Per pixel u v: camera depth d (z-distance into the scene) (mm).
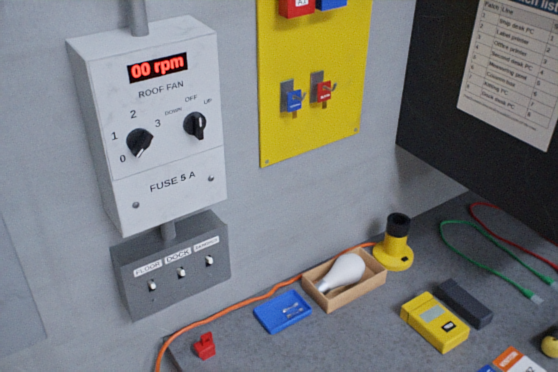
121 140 621
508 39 761
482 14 783
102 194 717
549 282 1032
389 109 977
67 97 636
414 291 1025
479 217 1204
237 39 727
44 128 639
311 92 835
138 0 586
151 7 640
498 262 1089
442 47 865
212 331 949
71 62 612
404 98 974
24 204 672
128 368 927
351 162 991
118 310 848
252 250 957
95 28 615
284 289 1029
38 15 575
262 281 1016
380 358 904
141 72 593
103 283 804
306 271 1057
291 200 949
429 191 1192
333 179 986
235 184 856
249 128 815
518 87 773
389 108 976
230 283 967
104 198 714
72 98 640
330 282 998
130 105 606
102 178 682
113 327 860
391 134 1016
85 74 574
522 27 738
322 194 989
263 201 911
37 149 647
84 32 611
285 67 786
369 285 1013
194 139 678
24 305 573
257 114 810
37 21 578
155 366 964
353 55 850
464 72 843
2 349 585
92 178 708
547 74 730
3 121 609
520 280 1049
